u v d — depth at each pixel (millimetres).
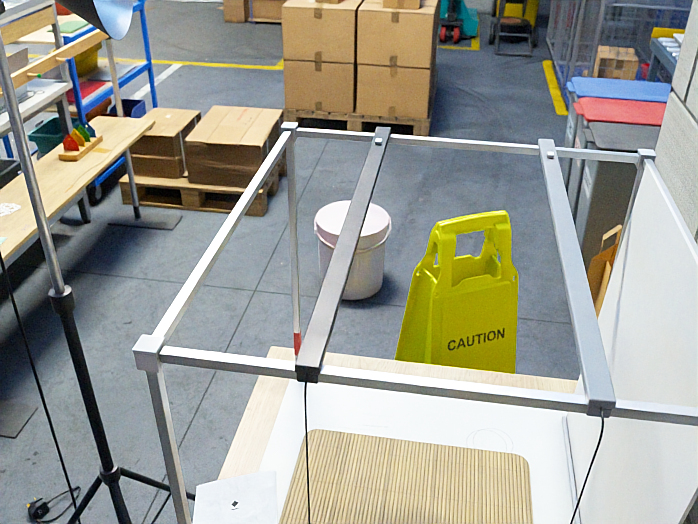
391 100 4423
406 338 1904
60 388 2479
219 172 3536
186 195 3604
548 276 3151
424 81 4322
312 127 4690
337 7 4199
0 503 2044
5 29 2649
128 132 3065
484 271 1840
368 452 1223
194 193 3589
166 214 3596
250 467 1211
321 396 1349
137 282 3069
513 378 1417
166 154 3585
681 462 736
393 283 3087
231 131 3569
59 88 3069
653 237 931
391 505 1126
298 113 4567
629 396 943
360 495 1142
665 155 1261
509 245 1680
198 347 2690
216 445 2262
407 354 1922
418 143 1090
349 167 4140
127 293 2995
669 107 1260
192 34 6818
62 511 2019
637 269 983
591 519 1039
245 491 1152
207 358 630
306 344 633
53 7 2954
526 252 3329
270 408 1336
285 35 4307
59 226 3492
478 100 5212
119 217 3563
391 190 3883
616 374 1017
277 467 1197
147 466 2181
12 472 2146
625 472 915
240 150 3459
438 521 1100
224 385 2508
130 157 3365
